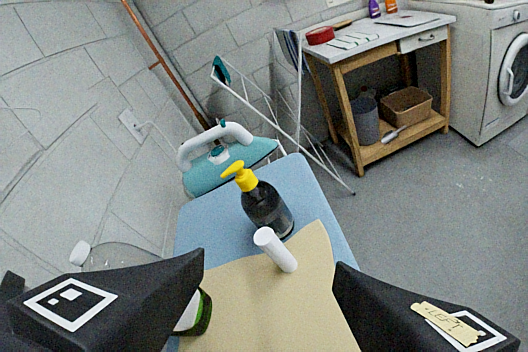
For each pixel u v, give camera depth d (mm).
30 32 311
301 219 403
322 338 248
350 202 1408
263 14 1237
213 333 305
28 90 308
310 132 1869
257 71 1477
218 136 547
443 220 1040
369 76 1632
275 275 344
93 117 514
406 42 939
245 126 1726
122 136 622
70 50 465
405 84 1636
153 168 729
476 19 731
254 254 390
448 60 1040
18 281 67
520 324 498
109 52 668
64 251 306
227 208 505
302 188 455
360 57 986
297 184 469
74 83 463
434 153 1358
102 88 588
